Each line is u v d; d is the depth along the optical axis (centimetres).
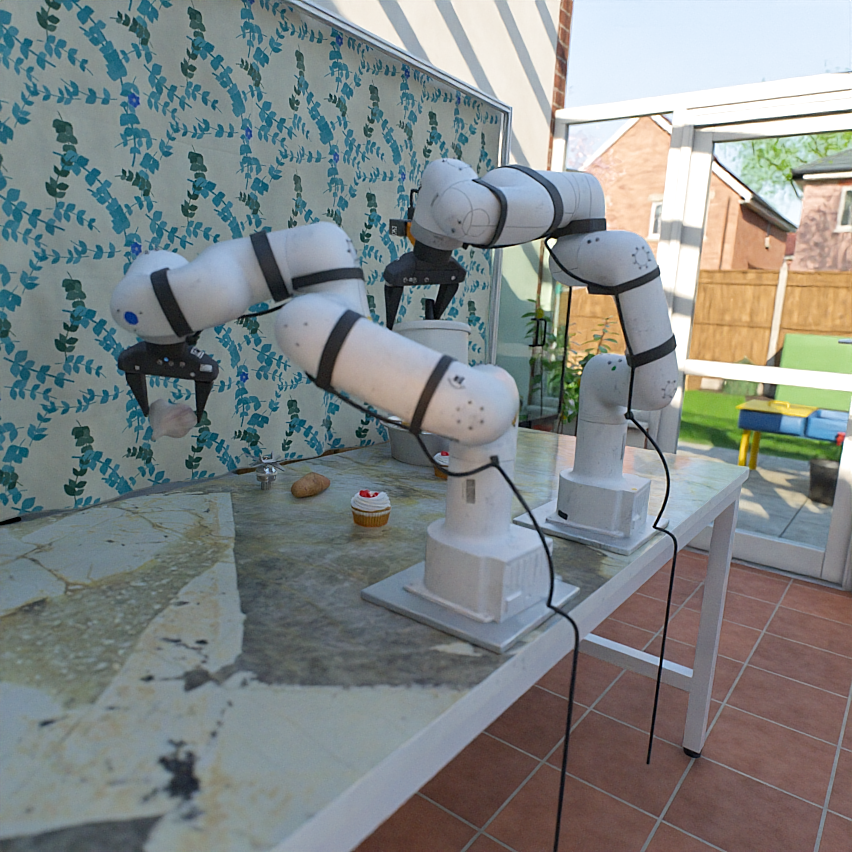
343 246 78.1
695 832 150.8
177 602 78.5
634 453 173.1
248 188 128.0
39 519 103.2
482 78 290.7
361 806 51.9
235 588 83.0
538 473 147.4
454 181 85.5
